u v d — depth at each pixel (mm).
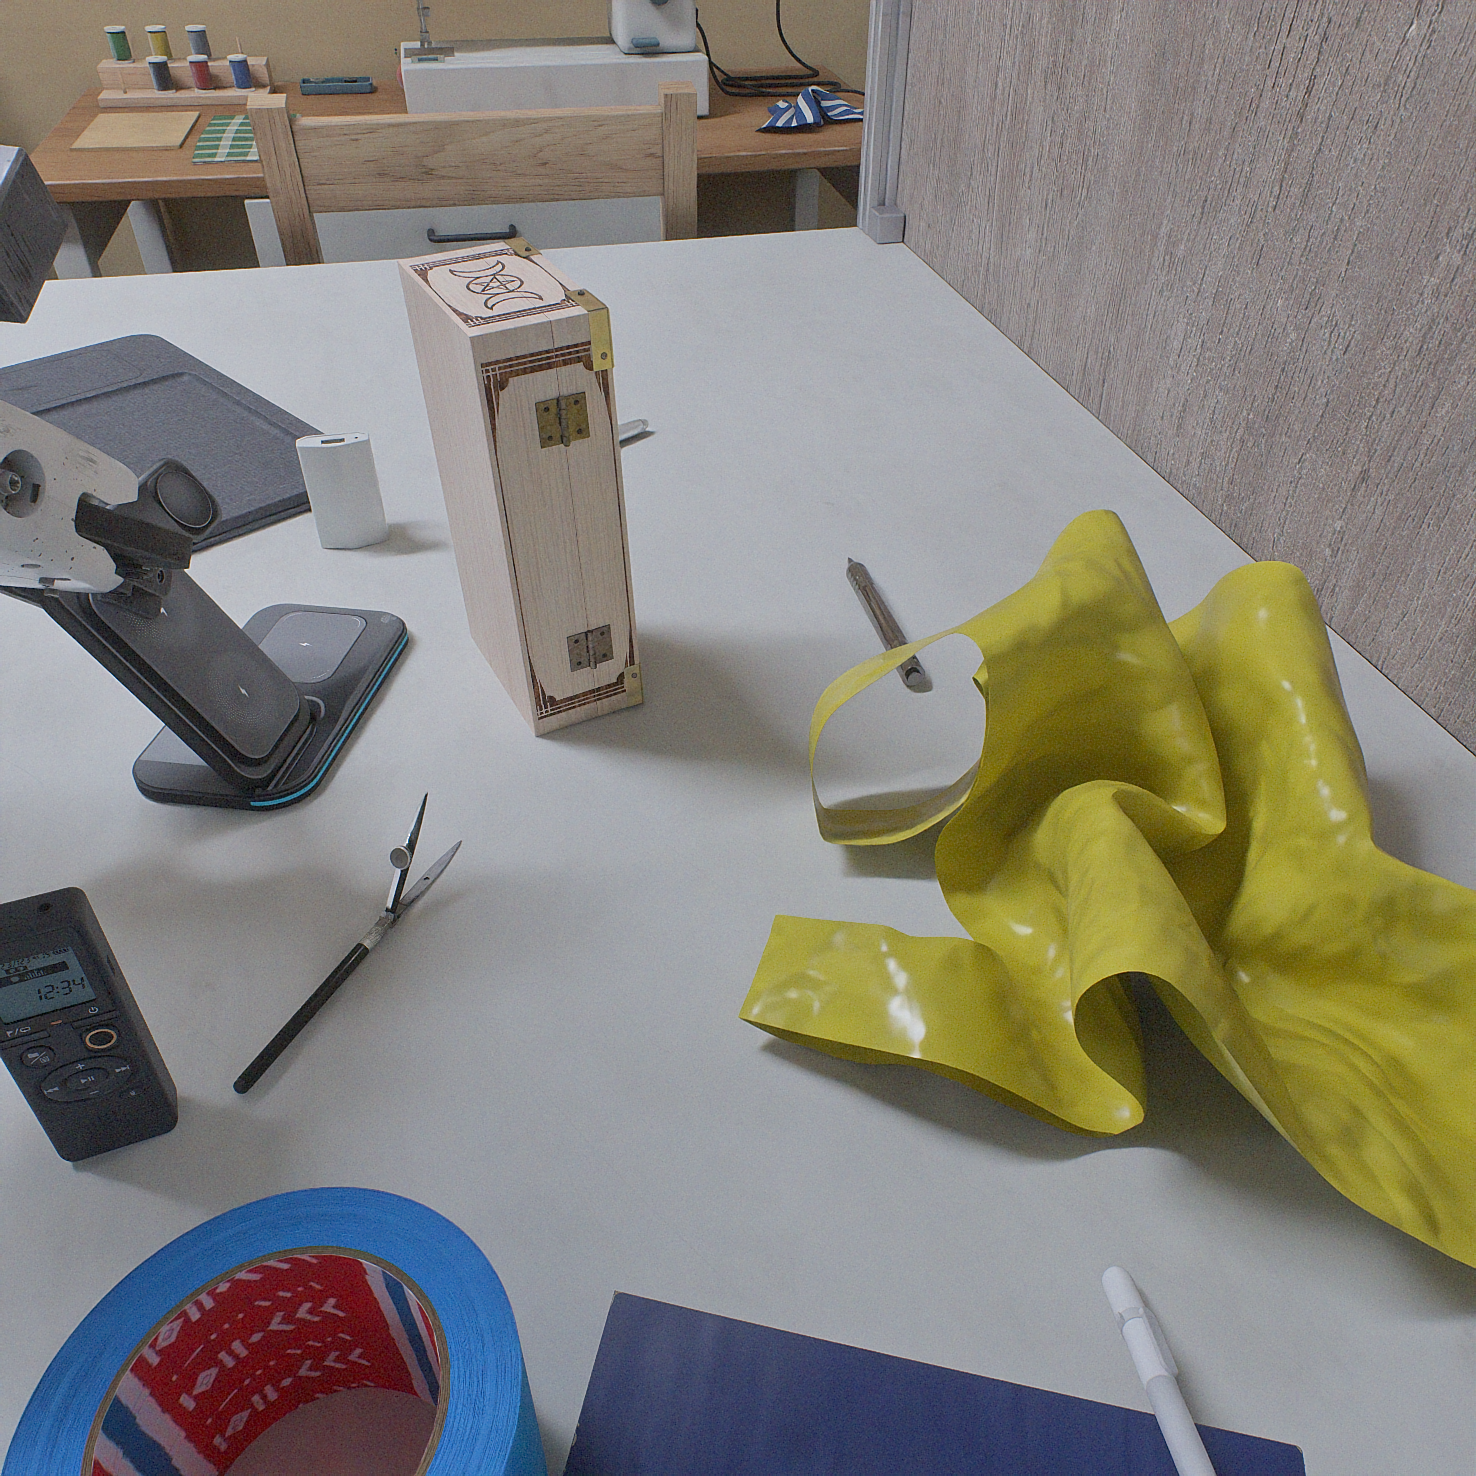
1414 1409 365
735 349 994
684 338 1012
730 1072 453
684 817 560
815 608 697
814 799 527
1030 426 884
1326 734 477
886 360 977
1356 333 634
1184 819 480
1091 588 485
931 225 1135
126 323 1025
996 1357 374
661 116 1177
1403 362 606
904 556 742
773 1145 429
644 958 495
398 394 921
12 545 393
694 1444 330
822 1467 326
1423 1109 435
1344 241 633
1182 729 495
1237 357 729
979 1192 416
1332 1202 415
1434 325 584
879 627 665
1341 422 653
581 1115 438
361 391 925
